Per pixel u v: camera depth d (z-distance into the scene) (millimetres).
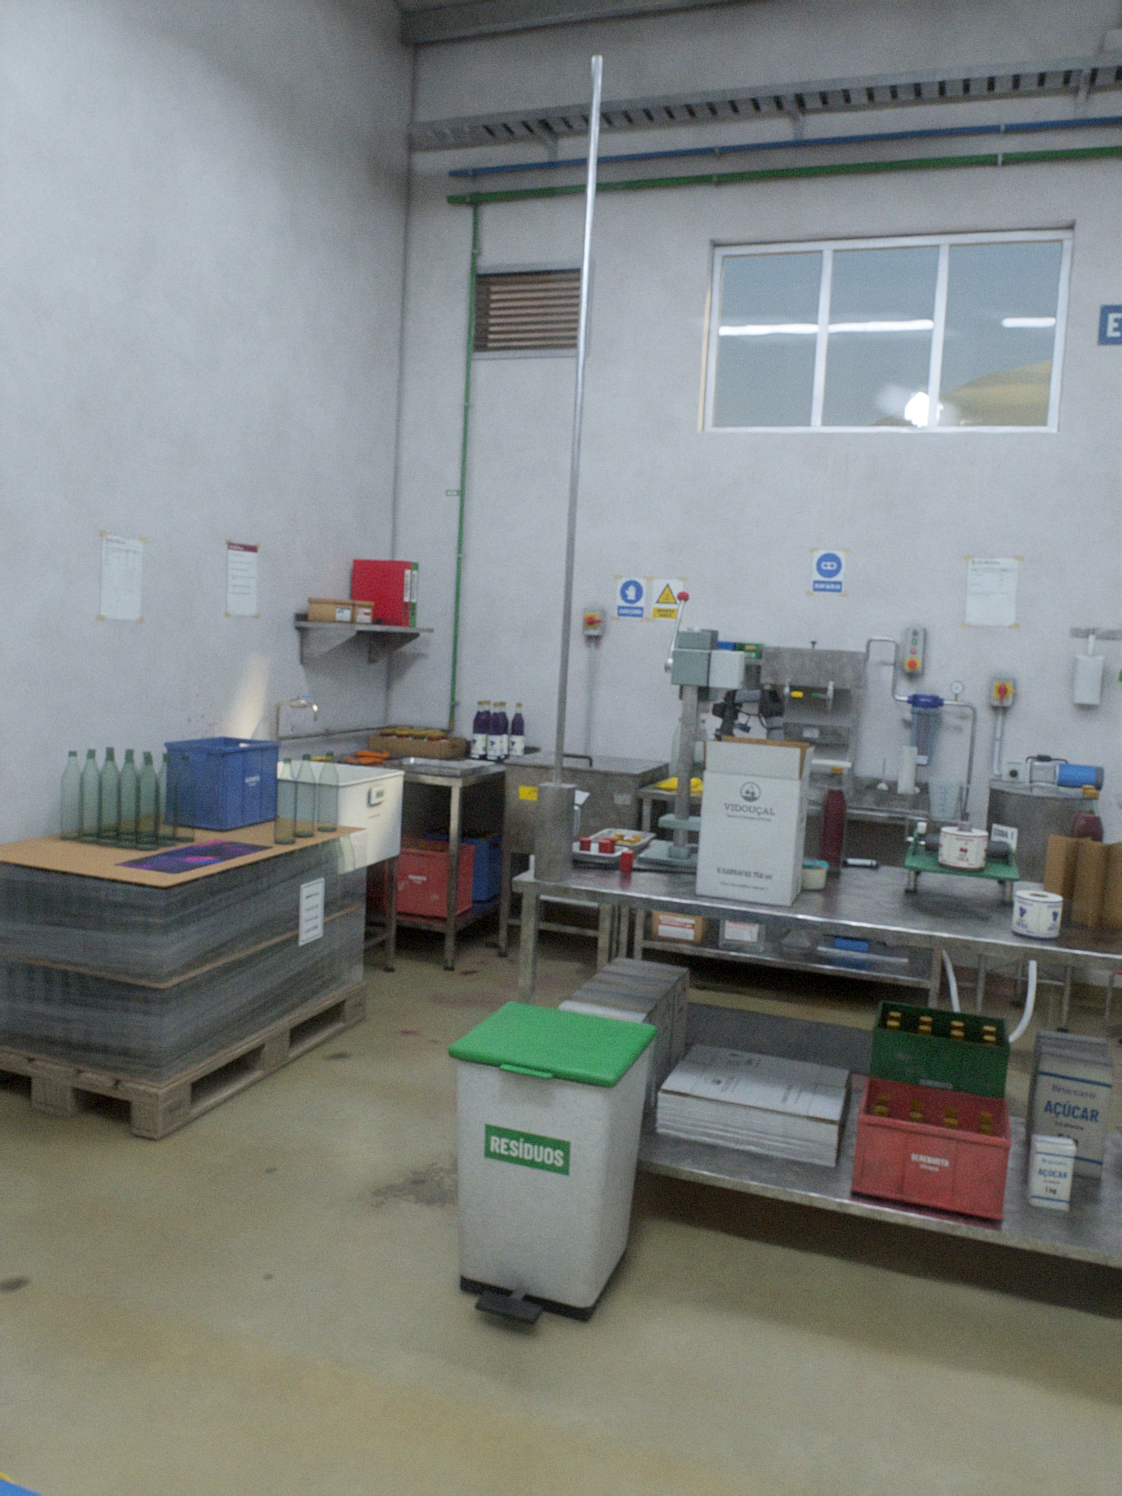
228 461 4584
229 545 4636
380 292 5599
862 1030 4482
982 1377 2334
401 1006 4488
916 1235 2911
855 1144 2982
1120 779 4869
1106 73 4510
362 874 5452
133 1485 1909
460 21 5454
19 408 3552
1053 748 4951
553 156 5497
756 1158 2872
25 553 3631
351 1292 2528
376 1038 4121
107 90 3766
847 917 2639
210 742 4287
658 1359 2348
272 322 4778
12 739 3648
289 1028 3822
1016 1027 4625
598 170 5432
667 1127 2987
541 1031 2603
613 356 5480
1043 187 4786
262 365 4740
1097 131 4698
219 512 4559
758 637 5350
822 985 5077
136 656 4172
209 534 4512
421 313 5800
